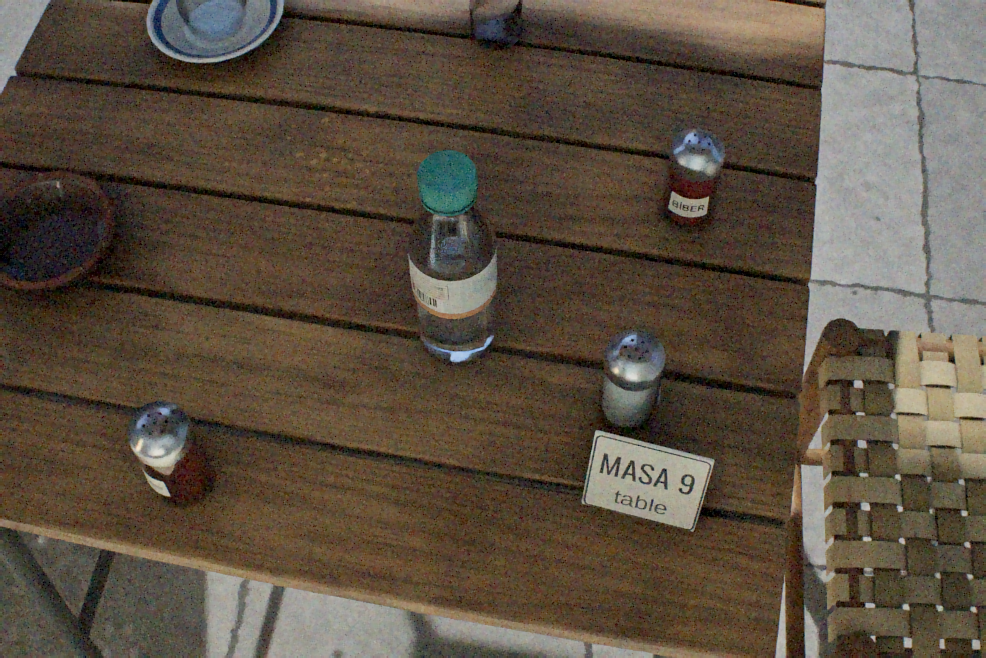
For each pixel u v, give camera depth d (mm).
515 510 780
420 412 815
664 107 936
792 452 796
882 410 1127
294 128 933
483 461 797
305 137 928
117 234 888
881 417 1122
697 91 944
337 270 869
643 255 877
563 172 908
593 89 946
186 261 876
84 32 989
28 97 956
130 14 997
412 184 905
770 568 758
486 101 941
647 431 805
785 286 857
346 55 967
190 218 894
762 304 850
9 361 839
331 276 867
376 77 955
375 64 962
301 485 791
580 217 888
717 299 852
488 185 903
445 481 791
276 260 874
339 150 921
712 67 957
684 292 856
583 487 790
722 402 814
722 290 856
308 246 880
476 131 938
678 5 989
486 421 811
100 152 927
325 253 876
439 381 826
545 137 929
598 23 980
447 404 817
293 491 789
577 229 883
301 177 910
